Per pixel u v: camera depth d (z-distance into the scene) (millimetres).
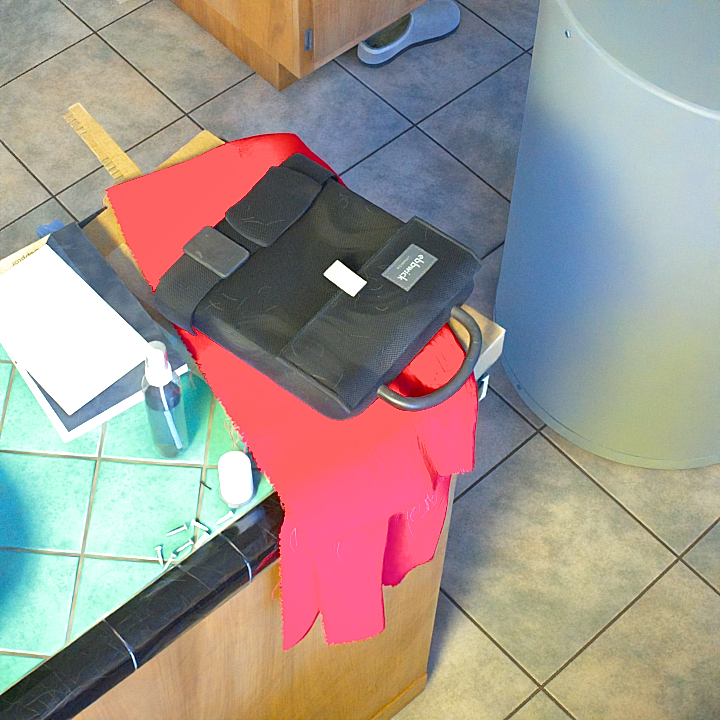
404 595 1823
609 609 2299
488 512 2416
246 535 1377
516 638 2269
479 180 2888
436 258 1446
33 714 1259
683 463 2445
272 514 1392
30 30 3174
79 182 2886
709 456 2438
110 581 1351
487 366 1493
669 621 2282
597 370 2309
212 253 1448
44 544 1376
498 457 2485
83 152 2938
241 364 1443
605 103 1909
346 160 2922
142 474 1427
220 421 1467
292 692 1758
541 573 2342
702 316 2106
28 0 3239
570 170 2065
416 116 3000
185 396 1486
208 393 1488
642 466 2462
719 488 2439
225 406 1419
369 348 1378
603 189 2018
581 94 1950
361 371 1362
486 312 2682
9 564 1361
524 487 2446
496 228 2810
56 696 1271
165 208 1568
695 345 2165
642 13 1901
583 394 2380
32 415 1470
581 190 2064
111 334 1437
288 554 1388
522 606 2305
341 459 1359
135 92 3047
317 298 1428
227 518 1393
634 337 2197
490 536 2387
